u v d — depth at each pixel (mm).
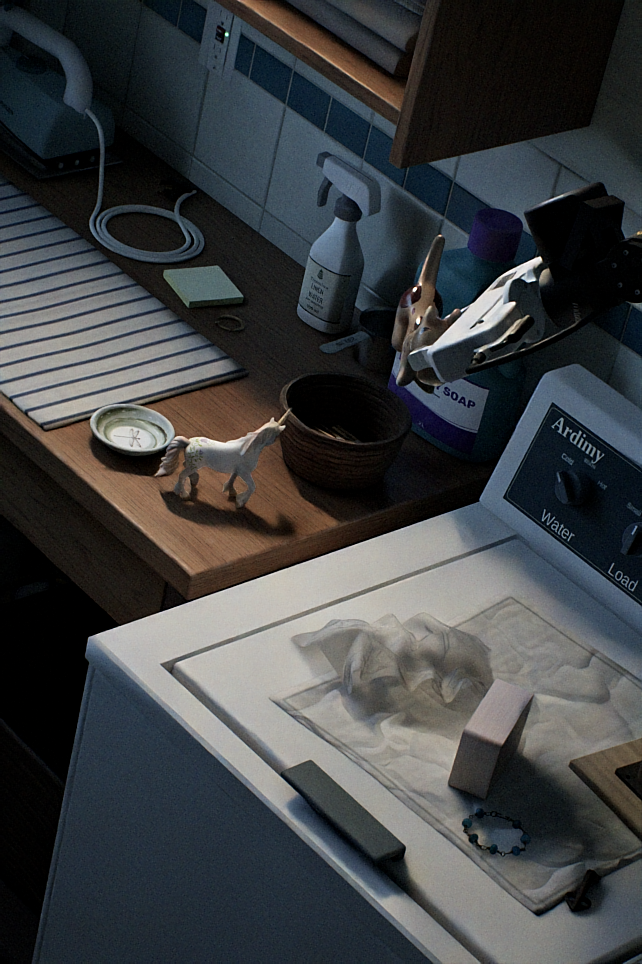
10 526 3830
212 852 2564
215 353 3192
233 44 3421
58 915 2807
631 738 2663
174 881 2626
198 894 2600
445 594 2804
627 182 2980
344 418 3093
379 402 3072
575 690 2710
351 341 3191
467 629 2759
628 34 2926
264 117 3412
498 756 2499
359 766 2539
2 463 3095
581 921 2421
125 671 2600
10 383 3044
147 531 2867
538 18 2826
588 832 2527
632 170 2970
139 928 2695
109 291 3262
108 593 2998
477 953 2369
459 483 3076
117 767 2652
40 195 3438
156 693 2576
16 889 3639
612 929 2421
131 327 3202
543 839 2505
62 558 3050
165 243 3401
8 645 3633
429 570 2838
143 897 2675
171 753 2575
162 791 2603
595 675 2738
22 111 3483
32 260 3286
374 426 3082
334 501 2990
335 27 2892
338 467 2975
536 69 2873
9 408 3010
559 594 2848
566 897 2436
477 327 2423
